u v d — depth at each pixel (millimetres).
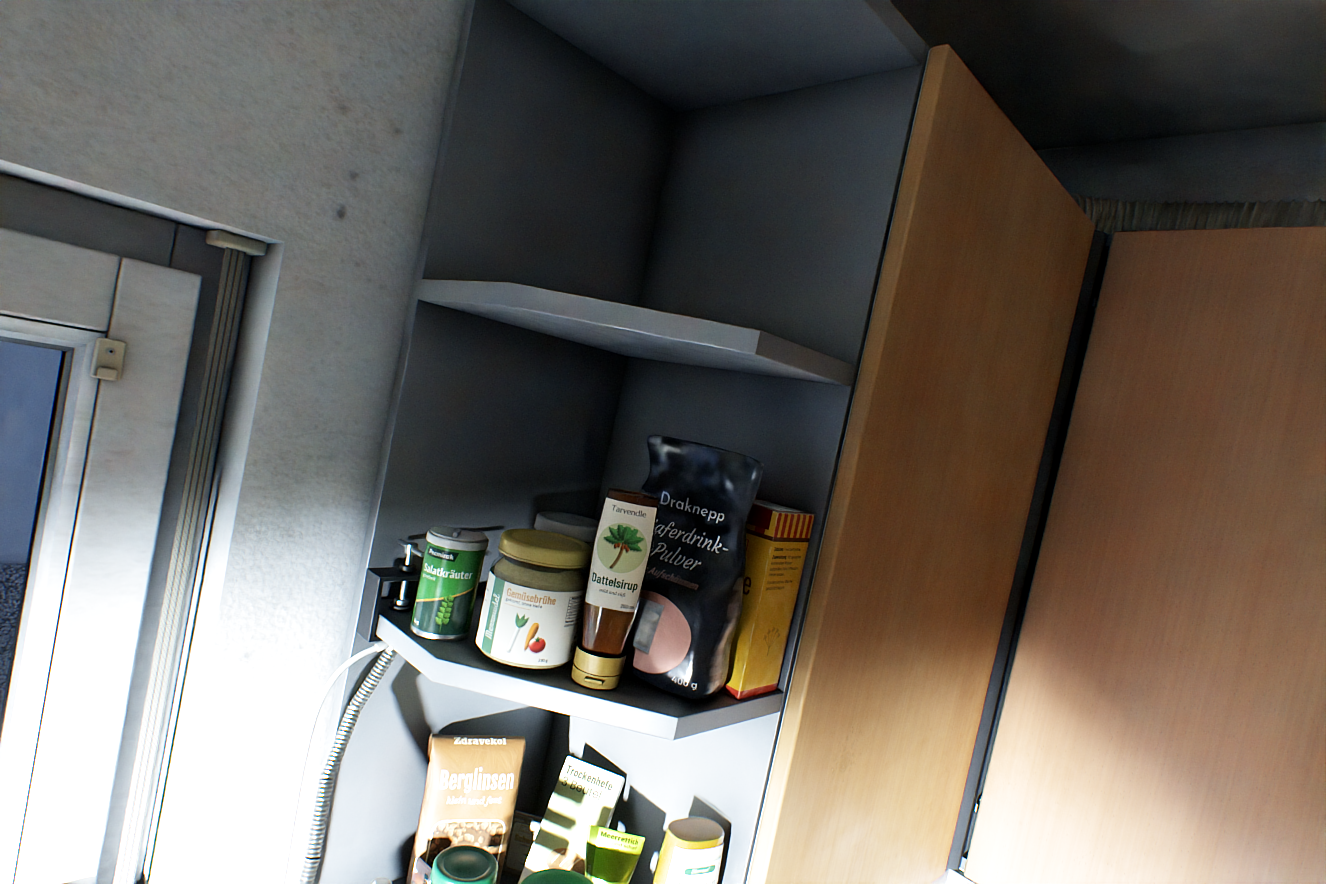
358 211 601
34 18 448
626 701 537
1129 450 880
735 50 637
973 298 703
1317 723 741
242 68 527
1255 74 965
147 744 600
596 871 651
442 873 575
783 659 628
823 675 628
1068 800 884
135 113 490
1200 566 821
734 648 592
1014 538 908
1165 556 844
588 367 770
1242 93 1013
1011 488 869
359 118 589
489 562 727
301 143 563
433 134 633
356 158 593
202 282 593
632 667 576
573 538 604
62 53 459
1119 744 855
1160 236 882
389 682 673
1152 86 1040
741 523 563
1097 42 966
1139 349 885
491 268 670
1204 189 1130
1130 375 888
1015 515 896
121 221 550
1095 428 908
